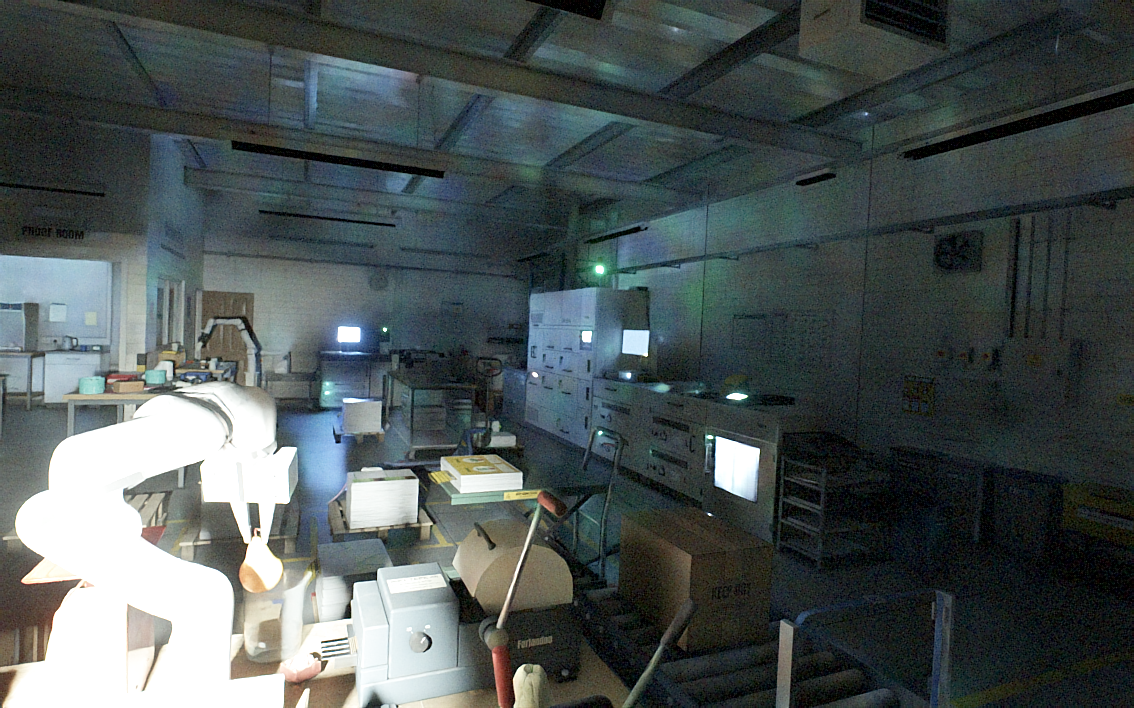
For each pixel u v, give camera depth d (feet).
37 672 3.691
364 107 20.669
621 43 15.300
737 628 4.531
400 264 38.677
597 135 22.312
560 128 22.091
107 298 32.738
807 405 22.482
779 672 3.184
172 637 2.849
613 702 3.643
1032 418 15.556
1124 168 13.957
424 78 14.795
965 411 17.132
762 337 24.769
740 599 4.532
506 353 41.701
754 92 17.981
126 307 21.904
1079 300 14.691
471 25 14.892
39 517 2.417
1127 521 12.662
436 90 18.893
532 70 15.906
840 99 18.193
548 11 13.713
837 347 21.301
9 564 8.594
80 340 32.220
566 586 3.966
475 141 24.178
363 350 35.541
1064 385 14.524
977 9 13.065
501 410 37.411
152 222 22.699
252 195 35.241
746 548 4.544
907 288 18.894
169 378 21.054
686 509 5.490
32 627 8.479
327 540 14.028
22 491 16.739
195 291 34.101
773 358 24.155
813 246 22.457
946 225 17.201
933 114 18.277
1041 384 14.976
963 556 14.824
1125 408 13.809
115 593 2.901
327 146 13.784
